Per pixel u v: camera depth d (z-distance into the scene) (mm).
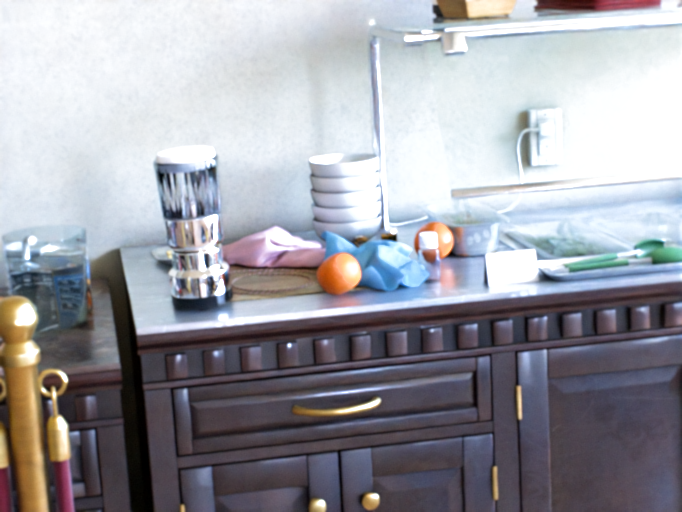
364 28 3056
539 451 2586
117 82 2983
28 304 2161
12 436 2194
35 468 2200
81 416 2435
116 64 2976
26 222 3003
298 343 2471
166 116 3015
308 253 2736
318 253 2736
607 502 2632
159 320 2420
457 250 2769
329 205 2888
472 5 2740
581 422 2592
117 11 2956
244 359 2447
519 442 2578
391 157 3120
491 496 2585
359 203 2885
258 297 2528
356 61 3066
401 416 2526
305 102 3063
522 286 2513
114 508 2483
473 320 2511
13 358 2155
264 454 2494
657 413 2616
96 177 3012
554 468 2605
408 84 3096
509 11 2794
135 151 3017
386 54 3075
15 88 2948
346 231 2889
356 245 2866
